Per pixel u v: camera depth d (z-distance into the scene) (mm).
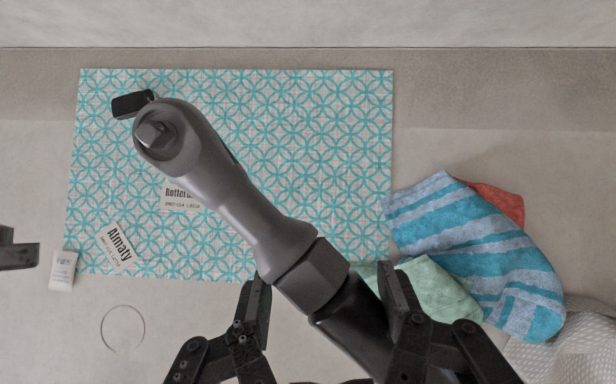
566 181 435
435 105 457
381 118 461
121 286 473
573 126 440
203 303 461
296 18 413
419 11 388
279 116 473
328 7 388
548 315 380
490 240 375
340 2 378
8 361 478
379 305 163
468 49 460
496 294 377
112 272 474
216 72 487
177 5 397
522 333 398
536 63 451
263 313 155
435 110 457
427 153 453
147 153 163
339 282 155
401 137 458
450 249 403
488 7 375
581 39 432
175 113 156
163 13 414
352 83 468
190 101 487
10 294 487
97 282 477
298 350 445
